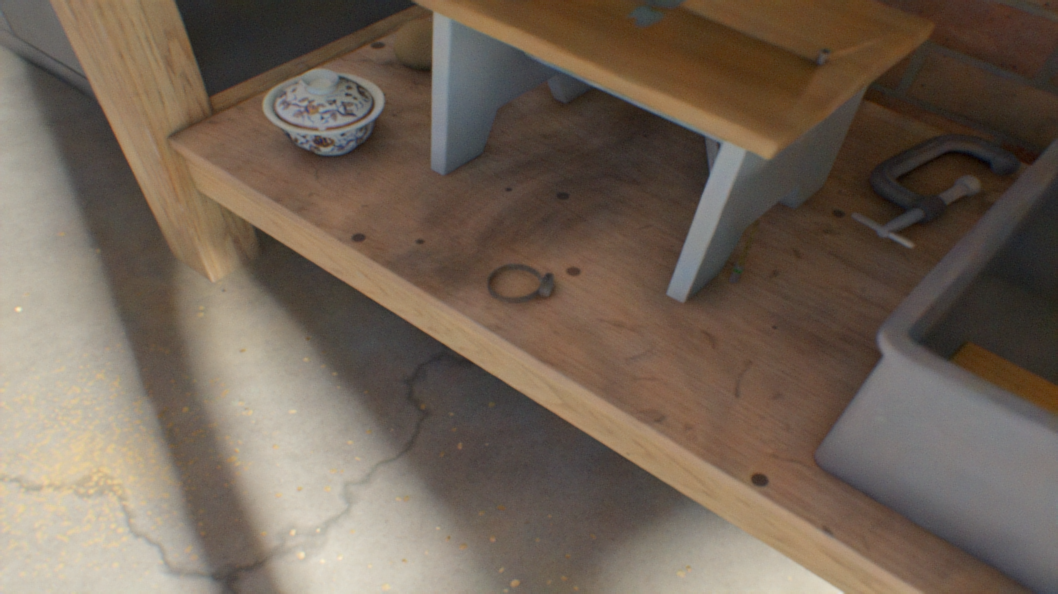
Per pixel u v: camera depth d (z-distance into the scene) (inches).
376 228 30.13
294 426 35.32
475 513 33.09
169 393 36.13
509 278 28.82
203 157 32.26
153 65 30.66
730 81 23.34
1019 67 33.92
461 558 31.86
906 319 19.37
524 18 25.02
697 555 32.34
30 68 50.93
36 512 32.34
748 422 25.40
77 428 34.82
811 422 25.49
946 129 37.61
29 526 31.96
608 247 30.00
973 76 35.30
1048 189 26.16
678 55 24.08
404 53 35.29
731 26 25.22
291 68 37.33
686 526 33.11
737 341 27.43
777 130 21.97
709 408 25.67
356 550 31.89
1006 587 22.34
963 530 22.24
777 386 26.32
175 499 32.94
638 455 27.44
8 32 49.16
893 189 31.62
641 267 29.43
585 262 29.47
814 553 24.80
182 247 39.34
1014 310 28.65
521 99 35.55
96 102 48.94
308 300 39.86
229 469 33.88
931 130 35.36
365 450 34.71
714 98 22.78
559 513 33.24
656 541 32.64
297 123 30.51
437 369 37.55
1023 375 25.21
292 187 31.36
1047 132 34.99
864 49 24.71
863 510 23.64
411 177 32.01
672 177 32.66
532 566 31.77
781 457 24.65
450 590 31.04
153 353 37.47
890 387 20.22
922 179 33.23
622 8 25.63
